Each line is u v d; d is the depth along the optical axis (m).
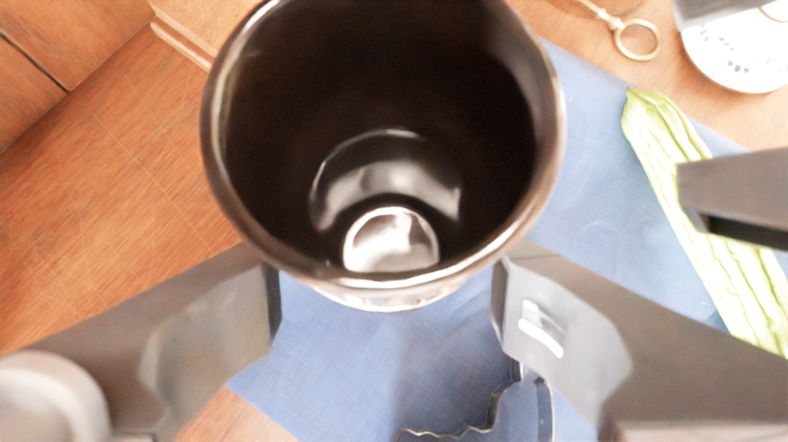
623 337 0.088
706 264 0.266
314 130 0.157
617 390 0.074
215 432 0.263
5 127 0.302
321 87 0.143
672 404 0.071
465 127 0.153
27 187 0.304
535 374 0.273
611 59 0.336
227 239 0.295
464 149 0.159
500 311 0.132
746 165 0.089
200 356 0.106
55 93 0.315
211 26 0.291
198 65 0.315
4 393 0.057
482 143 0.149
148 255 0.292
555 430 0.264
